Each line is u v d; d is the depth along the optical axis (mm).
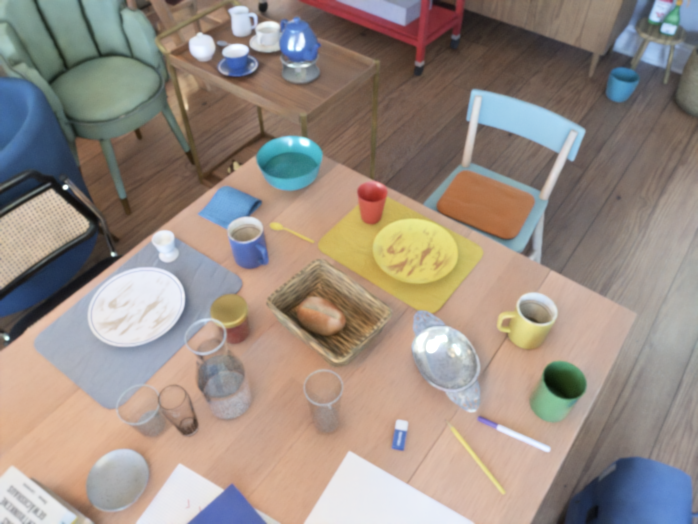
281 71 1939
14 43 2002
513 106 1638
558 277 1282
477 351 1159
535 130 1649
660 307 2137
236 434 1047
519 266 1303
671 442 1795
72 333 1184
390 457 1019
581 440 1804
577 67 3218
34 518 821
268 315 1218
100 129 2155
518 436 1034
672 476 1354
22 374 1126
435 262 1297
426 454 1022
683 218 2442
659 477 1350
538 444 1023
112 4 2241
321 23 3543
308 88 1872
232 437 1043
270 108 1795
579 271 2252
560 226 2411
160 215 2459
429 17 3144
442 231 1344
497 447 1029
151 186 2579
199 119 2902
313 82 1894
